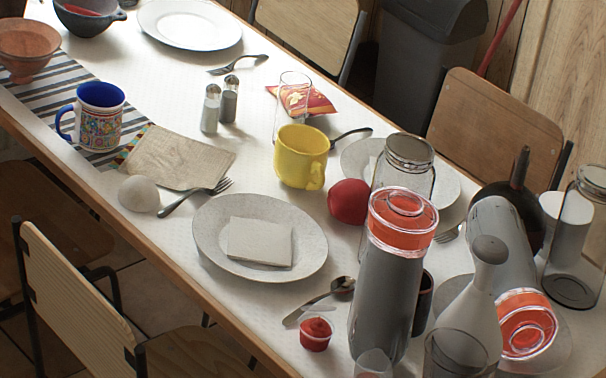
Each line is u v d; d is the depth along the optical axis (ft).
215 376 7.619
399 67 13.707
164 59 8.724
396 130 8.532
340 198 7.275
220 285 6.694
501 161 8.750
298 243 7.125
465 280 7.074
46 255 6.288
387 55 13.795
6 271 8.063
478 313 5.929
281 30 10.120
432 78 13.412
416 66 13.518
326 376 6.244
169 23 9.163
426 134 9.137
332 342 6.478
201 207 7.142
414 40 13.442
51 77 8.194
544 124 8.526
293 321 6.532
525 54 11.915
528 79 11.952
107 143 7.479
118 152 7.593
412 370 6.417
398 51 13.657
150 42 8.898
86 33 8.636
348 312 6.719
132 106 8.088
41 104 7.883
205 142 7.899
